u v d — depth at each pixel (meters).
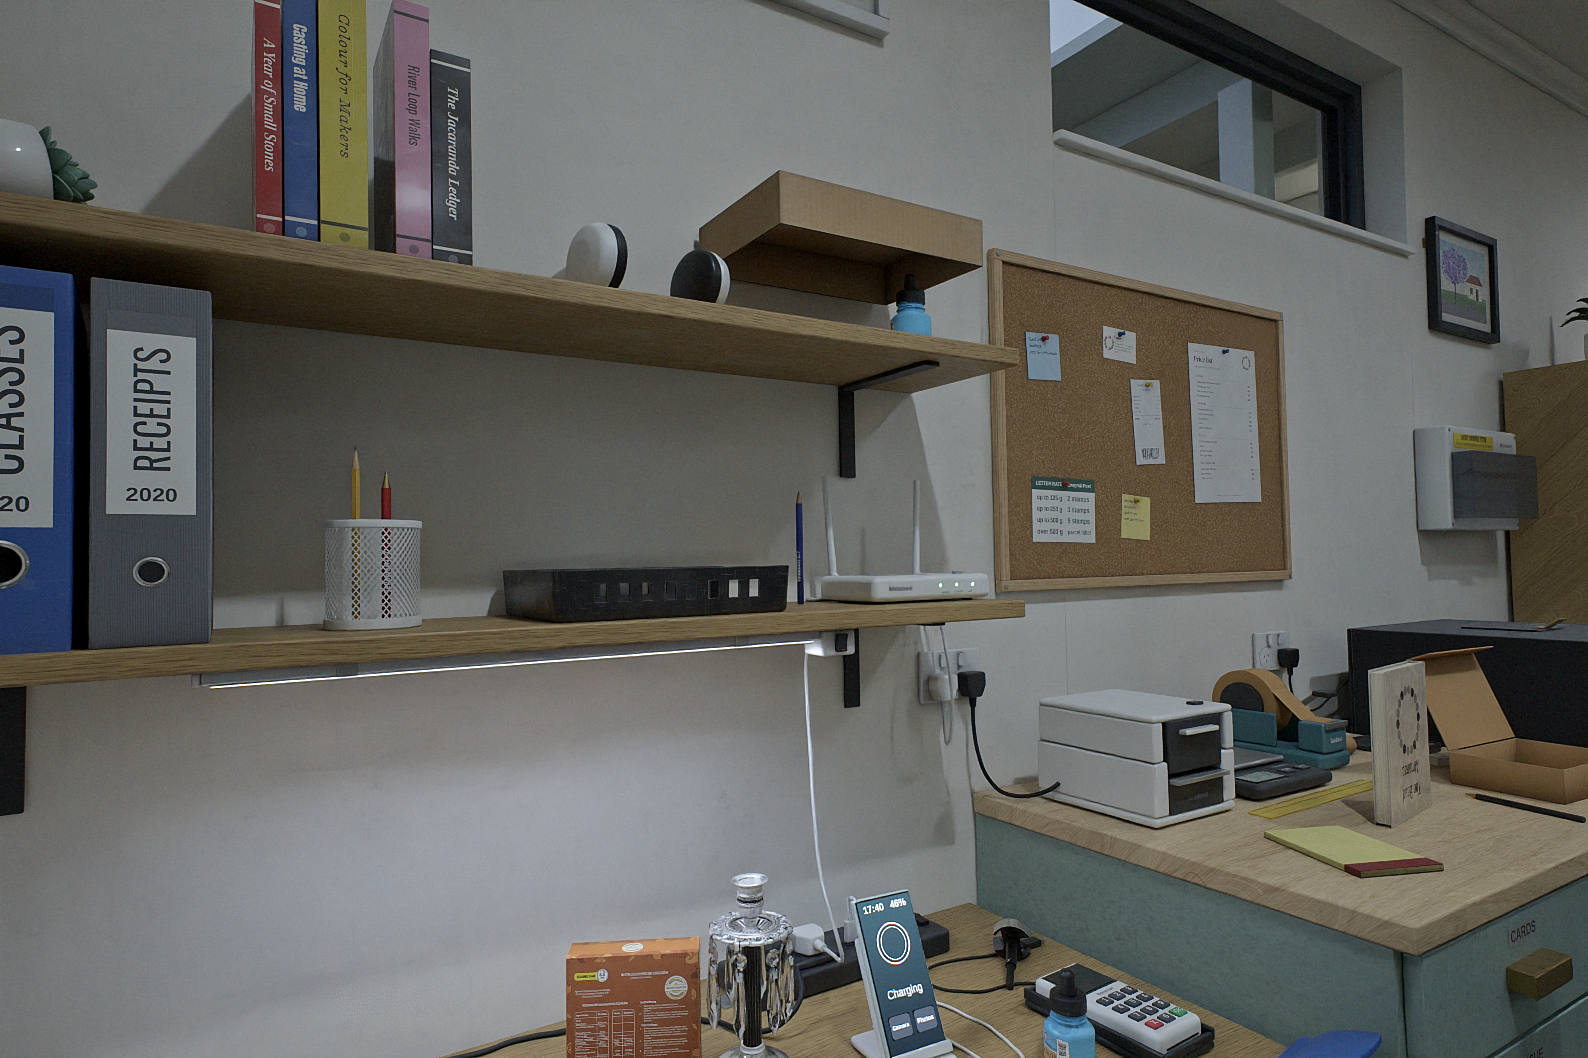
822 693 1.238
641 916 1.088
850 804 1.255
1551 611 2.286
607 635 0.850
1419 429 2.129
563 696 1.048
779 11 1.243
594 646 0.863
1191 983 1.065
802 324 0.980
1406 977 0.885
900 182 1.345
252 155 0.821
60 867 0.807
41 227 0.645
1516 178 2.494
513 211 1.039
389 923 0.943
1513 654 1.591
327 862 0.915
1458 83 2.329
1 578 0.683
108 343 0.666
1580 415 2.240
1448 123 2.293
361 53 0.776
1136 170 1.638
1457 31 2.292
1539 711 1.561
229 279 0.761
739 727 1.168
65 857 0.809
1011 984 1.077
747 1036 0.907
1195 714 1.211
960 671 1.359
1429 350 2.200
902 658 1.314
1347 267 2.014
